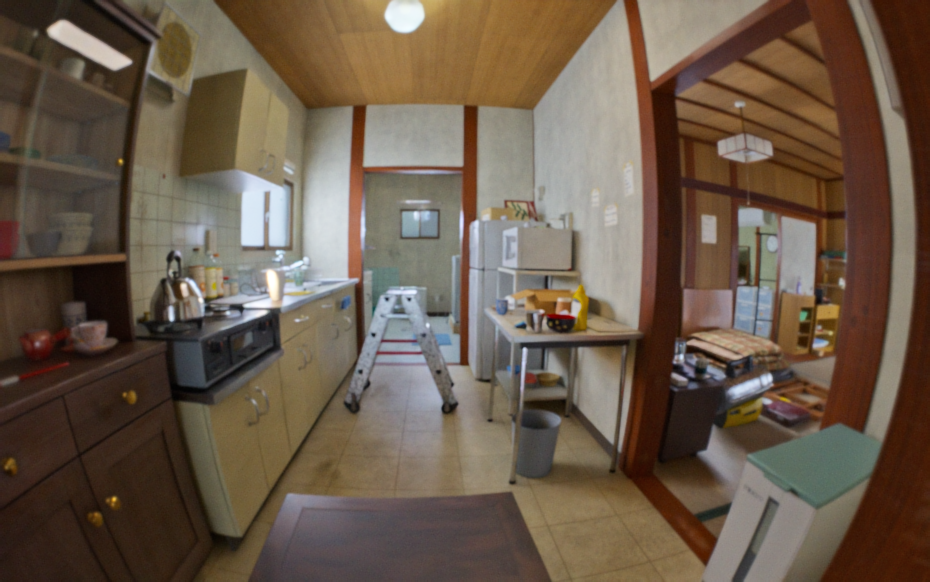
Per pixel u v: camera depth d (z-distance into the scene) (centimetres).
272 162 180.0
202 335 97.0
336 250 328.2
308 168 316.0
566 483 159.2
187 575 75.9
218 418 99.2
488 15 173.7
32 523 30.6
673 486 146.5
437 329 520.4
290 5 148.6
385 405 252.2
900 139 36.1
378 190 593.5
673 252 144.1
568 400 231.9
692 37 99.5
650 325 149.2
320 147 314.2
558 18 171.0
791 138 262.3
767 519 42.6
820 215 363.8
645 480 154.9
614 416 180.2
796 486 37.9
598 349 204.0
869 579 9.7
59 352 64.2
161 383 83.7
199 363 93.8
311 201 320.4
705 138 333.1
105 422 59.2
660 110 135.6
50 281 68.9
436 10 169.0
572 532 124.5
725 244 357.5
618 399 161.7
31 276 60.8
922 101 8.0
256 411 119.9
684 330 357.7
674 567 97.0
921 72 7.2
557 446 195.8
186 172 138.2
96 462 53.6
